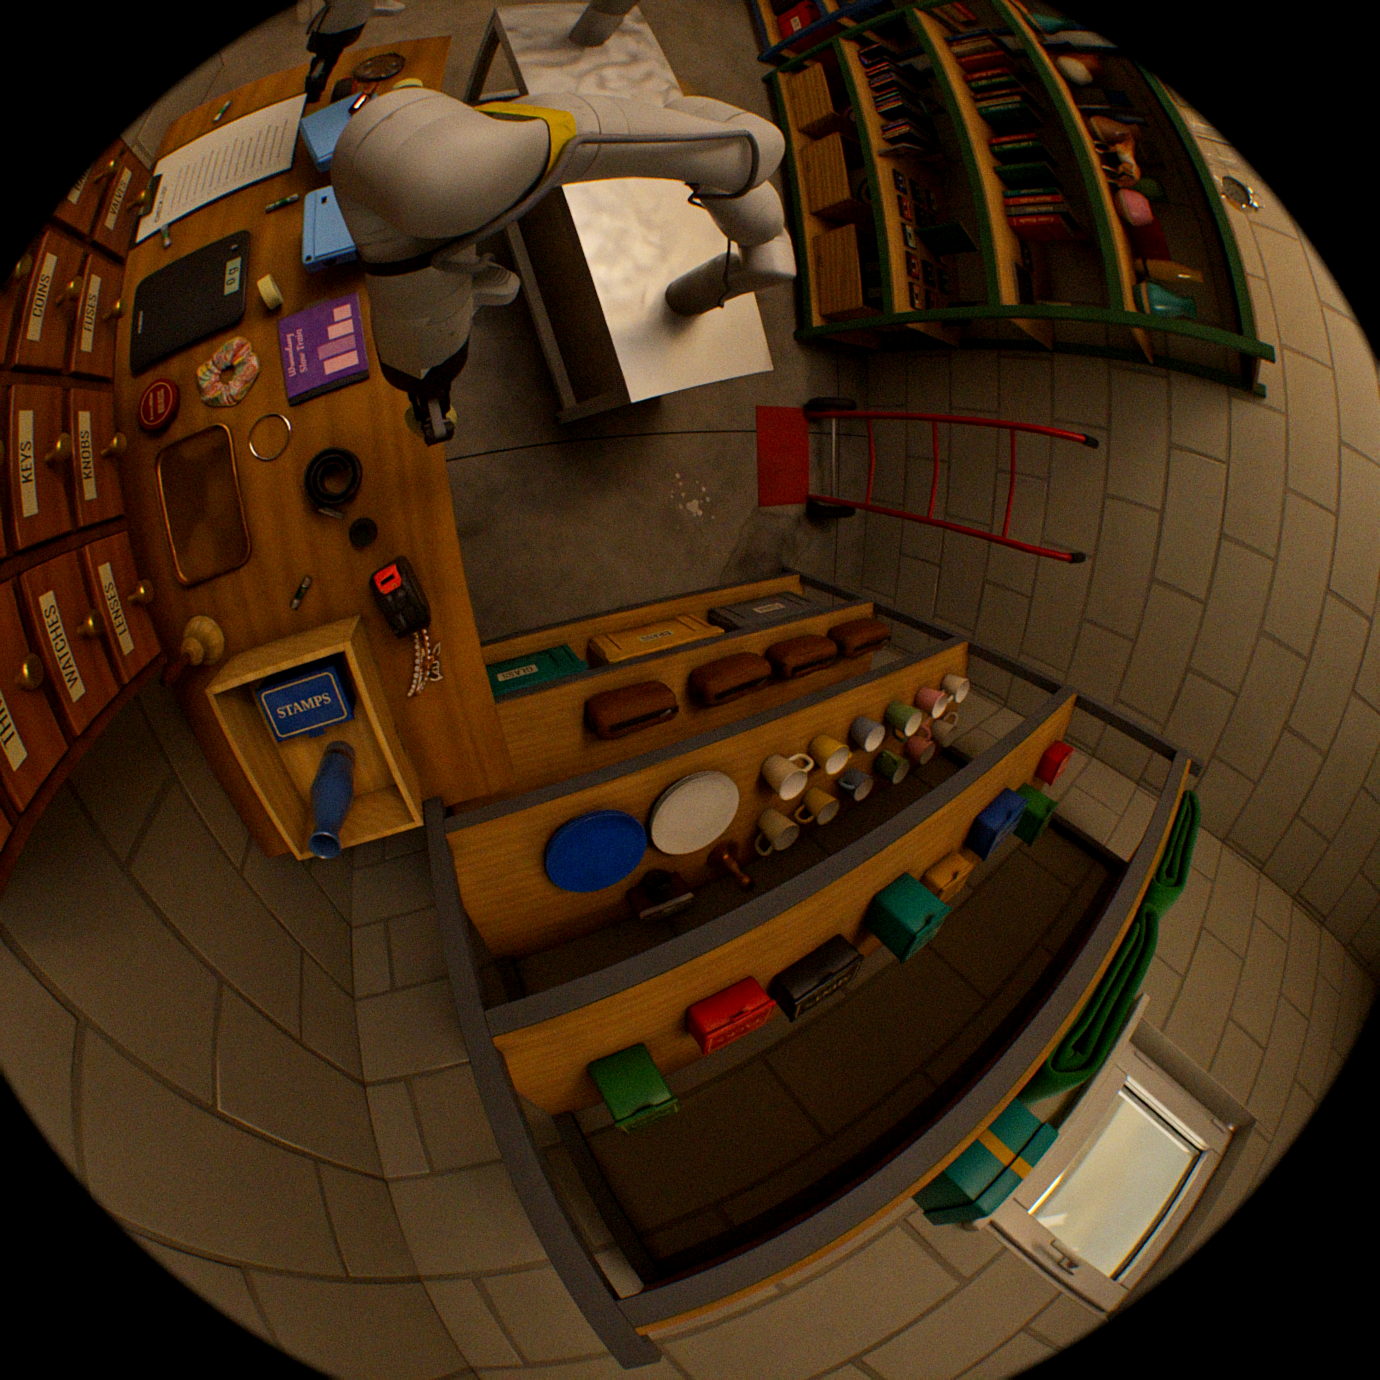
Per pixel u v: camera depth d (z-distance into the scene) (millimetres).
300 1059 454
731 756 945
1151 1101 343
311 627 593
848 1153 503
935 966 816
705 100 187
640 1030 537
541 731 1180
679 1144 561
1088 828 1044
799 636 1465
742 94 883
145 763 381
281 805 574
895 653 2154
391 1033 718
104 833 255
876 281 1358
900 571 2012
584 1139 556
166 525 400
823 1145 529
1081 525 1174
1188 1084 301
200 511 430
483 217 137
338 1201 269
